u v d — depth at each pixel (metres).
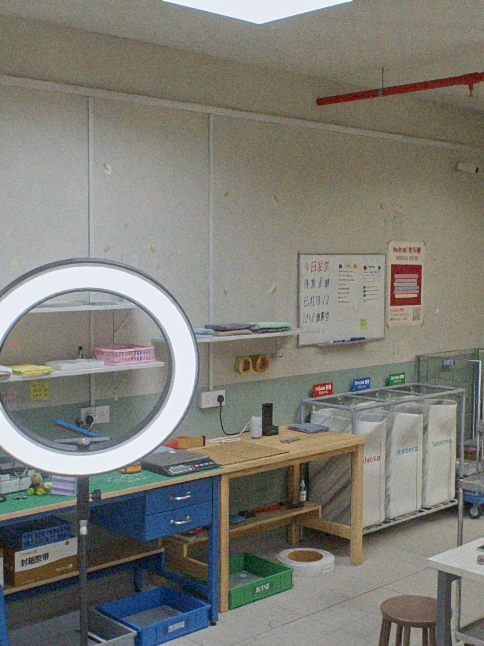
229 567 5.136
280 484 5.671
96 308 4.352
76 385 4.607
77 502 1.884
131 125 4.747
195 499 4.308
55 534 4.241
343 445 5.136
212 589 4.416
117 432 4.797
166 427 1.867
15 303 1.703
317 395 5.807
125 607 4.504
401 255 6.377
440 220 6.676
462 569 3.034
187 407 1.874
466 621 4.497
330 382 5.887
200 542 5.163
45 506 3.712
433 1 3.964
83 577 1.898
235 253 5.301
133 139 4.761
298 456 4.885
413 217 6.450
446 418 6.109
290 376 5.677
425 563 5.354
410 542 5.750
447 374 6.849
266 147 5.424
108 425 4.755
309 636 4.318
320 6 3.932
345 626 4.439
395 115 6.247
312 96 5.671
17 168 4.311
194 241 5.084
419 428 5.891
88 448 1.856
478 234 7.031
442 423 6.115
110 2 4.008
